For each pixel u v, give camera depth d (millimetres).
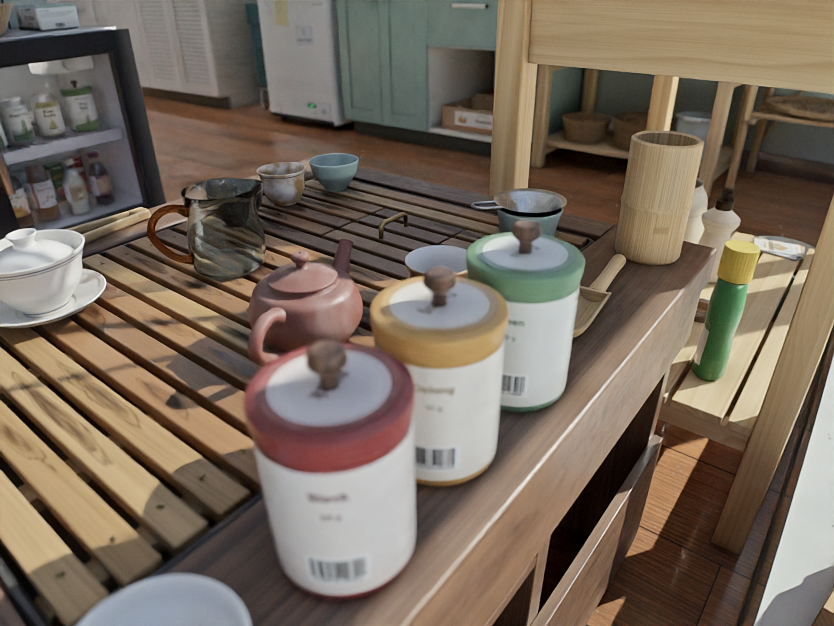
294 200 755
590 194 2243
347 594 277
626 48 680
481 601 360
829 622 500
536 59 752
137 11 3854
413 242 654
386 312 313
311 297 433
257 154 2806
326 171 775
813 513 691
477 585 344
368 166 2597
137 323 518
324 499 244
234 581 290
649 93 2651
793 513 692
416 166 2587
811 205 2128
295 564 274
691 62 644
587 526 870
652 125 1328
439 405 311
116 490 343
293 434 233
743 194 2235
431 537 312
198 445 385
